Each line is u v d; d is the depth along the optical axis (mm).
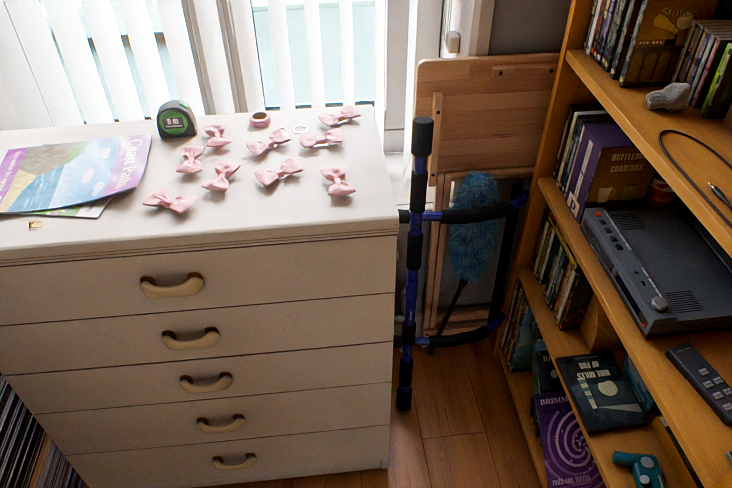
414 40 1373
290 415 1277
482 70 1242
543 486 1436
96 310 984
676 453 1085
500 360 1812
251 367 1142
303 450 1390
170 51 1261
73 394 1139
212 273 956
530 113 1331
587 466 1415
